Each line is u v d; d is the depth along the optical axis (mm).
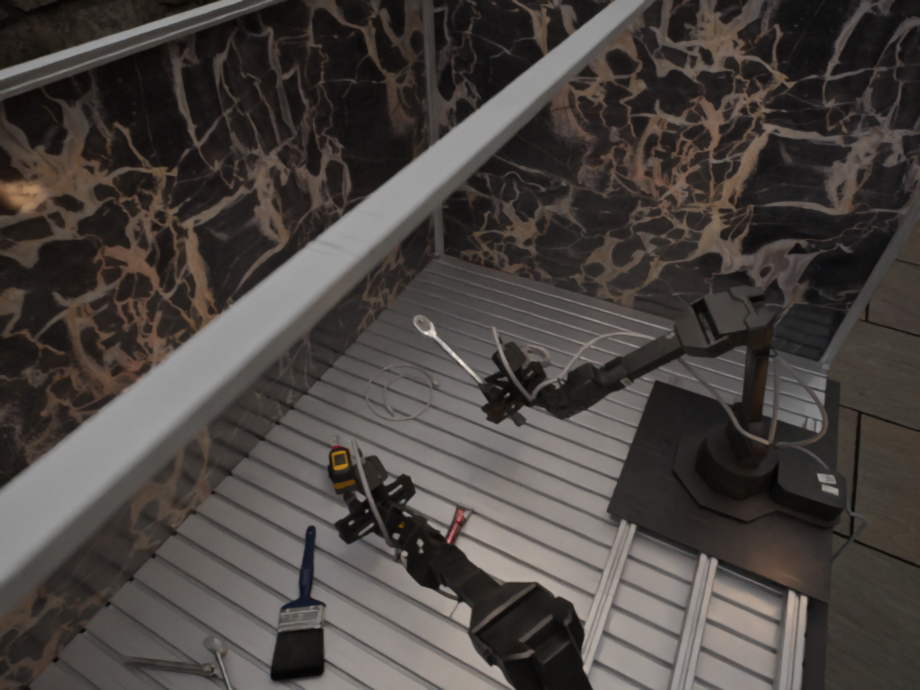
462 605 993
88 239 778
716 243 1340
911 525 1891
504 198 1540
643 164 1305
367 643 951
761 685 895
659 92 1194
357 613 987
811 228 1220
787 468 1077
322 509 1134
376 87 1242
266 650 946
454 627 967
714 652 932
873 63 1002
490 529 1096
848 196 1149
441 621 974
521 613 636
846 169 1121
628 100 1233
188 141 869
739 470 1044
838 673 1576
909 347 2500
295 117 1054
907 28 953
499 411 1086
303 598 991
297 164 1097
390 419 1293
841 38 1001
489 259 1700
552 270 1615
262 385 1209
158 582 1033
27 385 766
